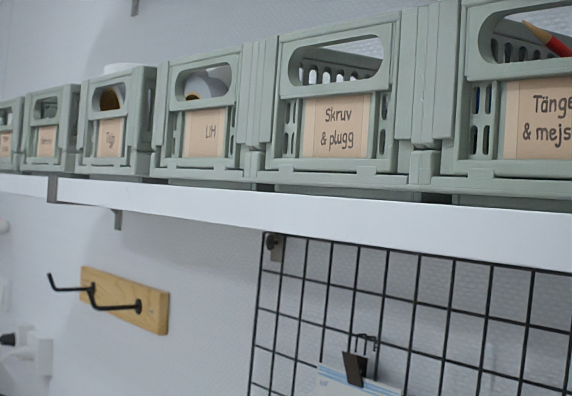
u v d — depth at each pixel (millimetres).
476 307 801
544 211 381
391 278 909
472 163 404
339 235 488
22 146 1049
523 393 744
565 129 364
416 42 445
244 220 578
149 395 1407
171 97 698
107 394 1566
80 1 1828
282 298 1083
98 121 850
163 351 1368
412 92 446
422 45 441
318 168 514
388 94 473
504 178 395
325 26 515
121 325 1521
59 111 940
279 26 1127
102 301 1556
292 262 1069
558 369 713
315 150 527
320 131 524
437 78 427
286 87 548
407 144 454
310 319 1029
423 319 863
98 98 860
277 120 557
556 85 369
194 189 643
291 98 544
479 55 404
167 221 1379
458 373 815
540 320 734
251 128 585
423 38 440
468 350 806
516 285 761
